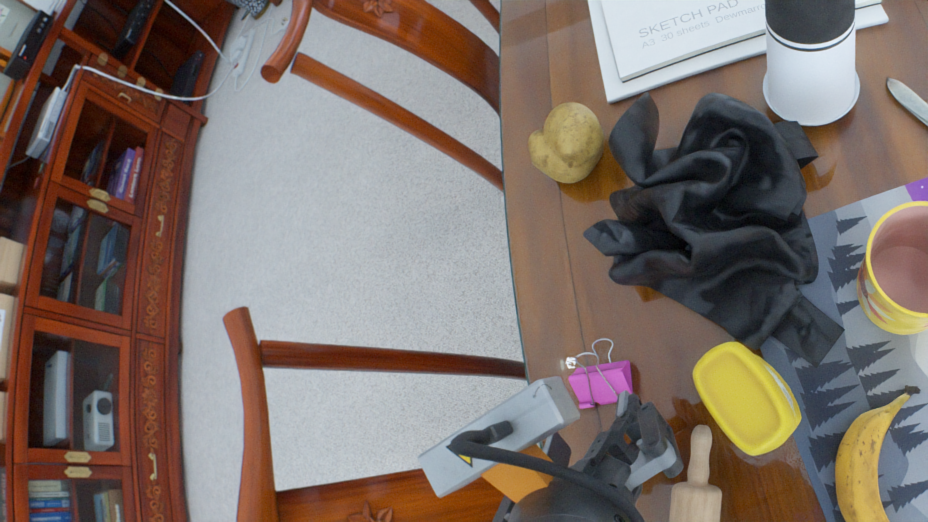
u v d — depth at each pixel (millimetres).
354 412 977
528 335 463
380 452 958
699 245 385
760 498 432
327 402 981
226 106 1215
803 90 438
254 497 233
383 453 958
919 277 452
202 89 1181
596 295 472
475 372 521
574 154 440
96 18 664
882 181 494
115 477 618
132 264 809
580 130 436
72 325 552
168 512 786
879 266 454
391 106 463
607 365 441
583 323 466
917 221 402
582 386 427
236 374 992
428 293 1039
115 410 724
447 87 1163
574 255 481
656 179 422
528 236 485
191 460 926
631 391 441
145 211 879
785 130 463
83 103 586
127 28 765
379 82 1181
